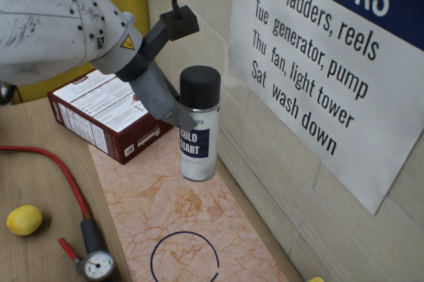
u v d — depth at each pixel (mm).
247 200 849
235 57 714
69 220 801
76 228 786
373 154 449
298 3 499
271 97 632
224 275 712
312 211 616
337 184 534
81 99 959
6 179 885
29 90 1190
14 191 858
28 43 288
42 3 297
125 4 1141
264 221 809
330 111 500
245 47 667
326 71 485
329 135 516
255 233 783
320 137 537
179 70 1070
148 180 888
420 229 419
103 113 917
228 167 920
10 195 849
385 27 383
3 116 1061
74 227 788
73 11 320
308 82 527
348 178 505
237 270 720
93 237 733
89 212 818
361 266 536
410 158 403
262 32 601
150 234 777
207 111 556
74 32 321
